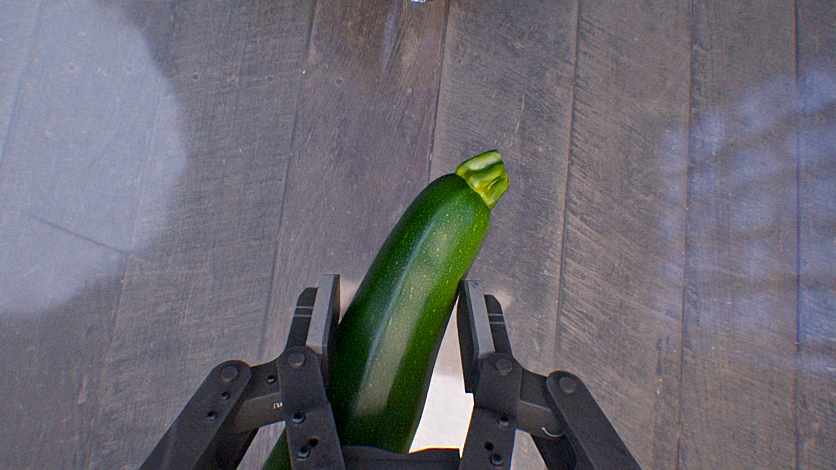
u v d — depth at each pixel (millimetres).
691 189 464
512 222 441
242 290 410
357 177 433
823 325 459
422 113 447
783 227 468
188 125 424
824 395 449
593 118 463
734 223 463
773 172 475
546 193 448
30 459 376
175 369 396
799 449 440
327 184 429
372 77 447
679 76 479
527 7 472
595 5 480
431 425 411
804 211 473
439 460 122
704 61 484
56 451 379
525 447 416
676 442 429
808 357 453
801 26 501
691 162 467
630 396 431
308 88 439
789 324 455
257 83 435
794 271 463
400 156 439
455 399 415
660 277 449
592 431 130
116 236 405
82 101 417
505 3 470
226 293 408
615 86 470
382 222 430
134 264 404
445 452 124
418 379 173
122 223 407
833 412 448
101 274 400
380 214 430
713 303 450
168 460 115
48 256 398
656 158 464
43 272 396
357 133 438
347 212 428
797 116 486
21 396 382
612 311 440
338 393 166
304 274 417
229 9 442
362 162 435
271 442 396
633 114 468
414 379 172
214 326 404
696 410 435
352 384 166
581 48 472
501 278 433
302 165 429
